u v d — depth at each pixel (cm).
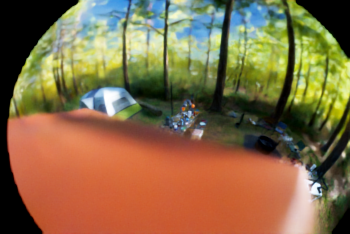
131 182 23.5
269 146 319.3
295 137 430.5
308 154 289.7
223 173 35.0
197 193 24.0
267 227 9.4
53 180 8.2
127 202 16.2
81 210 7.8
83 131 42.3
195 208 18.4
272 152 325.6
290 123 587.9
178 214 16.1
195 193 23.9
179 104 735.2
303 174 30.6
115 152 36.6
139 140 52.2
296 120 560.1
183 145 54.0
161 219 14.0
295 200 14.3
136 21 274.5
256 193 23.0
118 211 12.7
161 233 10.5
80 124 54.3
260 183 28.2
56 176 10.1
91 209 9.7
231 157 47.3
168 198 20.8
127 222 10.9
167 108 656.4
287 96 378.1
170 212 16.4
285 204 14.6
